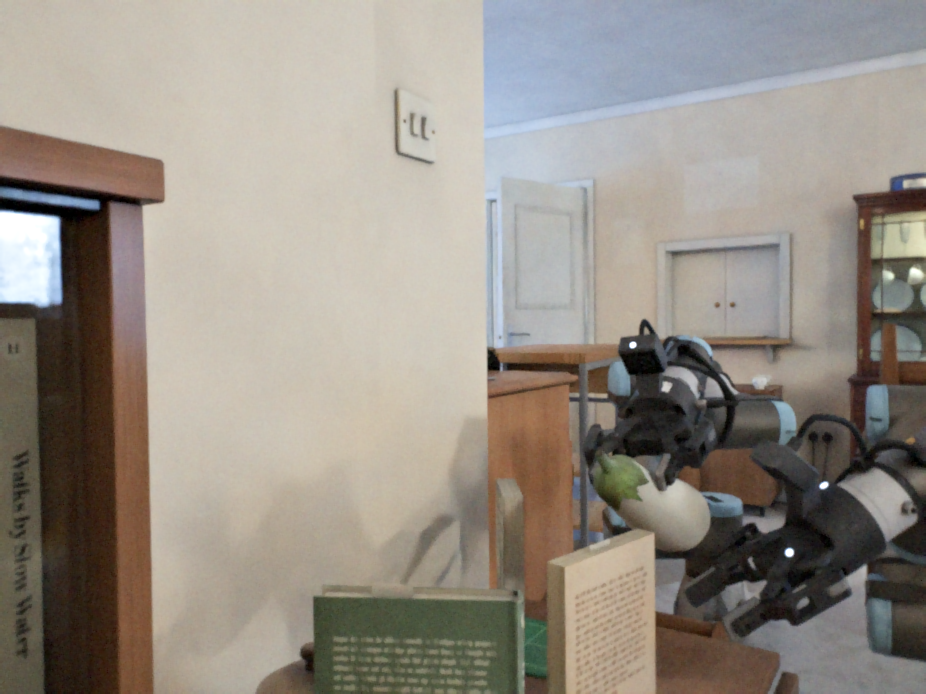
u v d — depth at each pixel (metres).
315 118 0.874
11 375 0.347
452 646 0.479
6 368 0.345
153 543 0.695
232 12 0.770
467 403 1.167
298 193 0.851
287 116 0.836
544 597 1.069
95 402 0.338
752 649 0.865
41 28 0.607
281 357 0.830
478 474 1.197
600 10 3.370
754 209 4.439
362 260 0.948
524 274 4.664
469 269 1.169
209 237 0.747
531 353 2.481
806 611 0.627
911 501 0.672
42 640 0.361
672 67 4.135
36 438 0.357
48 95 0.611
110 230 0.329
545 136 5.151
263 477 0.809
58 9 0.618
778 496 4.238
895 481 0.678
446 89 1.111
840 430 4.234
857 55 4.004
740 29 3.617
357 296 0.940
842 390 4.221
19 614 0.351
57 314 0.352
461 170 1.148
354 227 0.934
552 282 4.822
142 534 0.343
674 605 1.235
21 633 0.352
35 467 0.357
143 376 0.343
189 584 0.729
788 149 4.331
